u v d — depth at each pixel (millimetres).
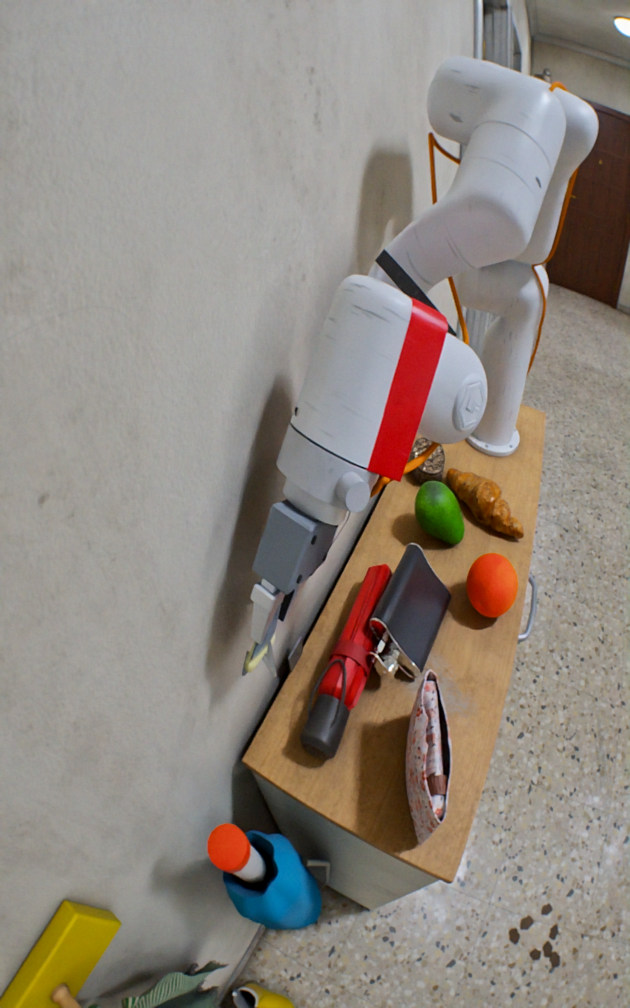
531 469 737
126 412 213
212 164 208
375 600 529
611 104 2768
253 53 197
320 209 327
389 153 419
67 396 176
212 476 300
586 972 755
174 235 204
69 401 178
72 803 232
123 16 119
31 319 146
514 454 766
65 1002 197
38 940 204
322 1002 864
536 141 262
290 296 327
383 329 259
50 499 181
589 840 1049
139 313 201
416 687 497
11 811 182
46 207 134
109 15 113
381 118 375
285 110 244
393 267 344
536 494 695
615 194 3355
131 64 136
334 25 250
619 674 1424
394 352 264
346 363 268
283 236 293
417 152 501
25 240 131
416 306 260
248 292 278
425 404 279
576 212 3778
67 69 112
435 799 327
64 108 120
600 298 4155
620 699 1354
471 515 673
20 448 159
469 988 834
